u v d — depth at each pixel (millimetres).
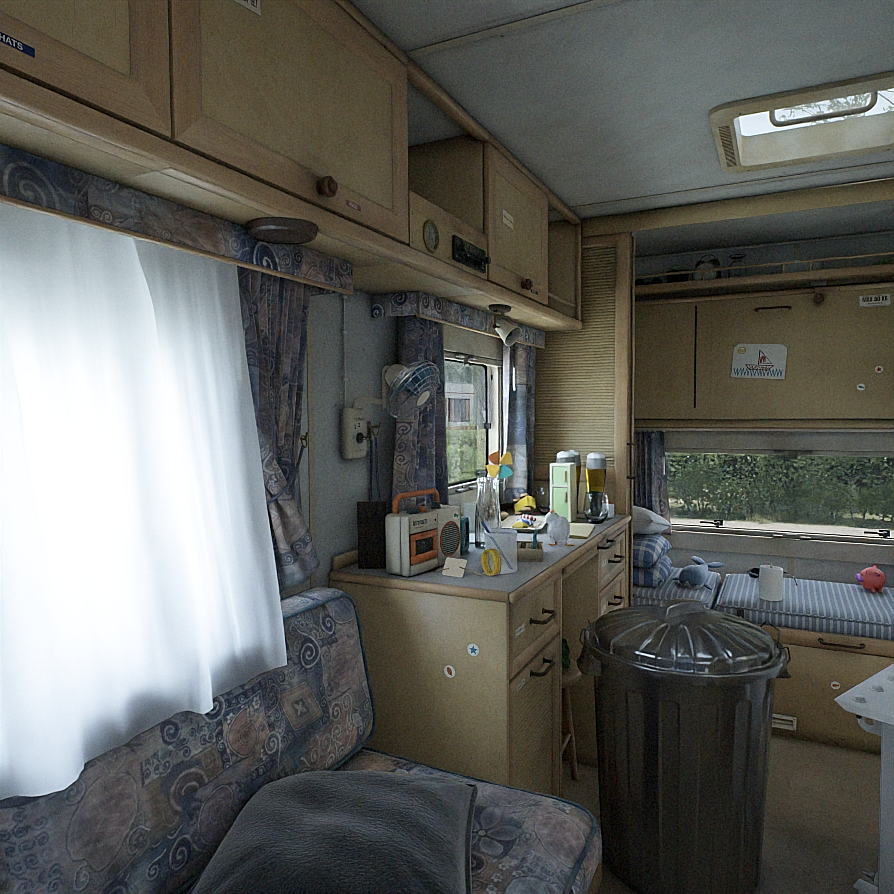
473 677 1546
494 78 1539
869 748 2382
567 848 1165
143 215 987
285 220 1122
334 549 1739
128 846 938
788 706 2491
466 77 1534
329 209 1202
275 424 1404
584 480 2719
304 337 1451
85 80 777
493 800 1281
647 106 1685
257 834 989
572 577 2295
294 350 1435
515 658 1577
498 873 1077
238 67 1003
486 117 1743
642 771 1646
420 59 1454
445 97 1592
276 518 1410
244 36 1013
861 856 1828
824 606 2535
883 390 2748
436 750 1598
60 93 761
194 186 968
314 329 1649
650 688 1610
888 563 2900
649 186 2286
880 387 2752
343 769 1387
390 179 1393
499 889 1041
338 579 1696
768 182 2253
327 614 1414
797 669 2472
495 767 1532
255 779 1150
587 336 2695
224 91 979
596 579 2258
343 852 946
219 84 971
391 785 1116
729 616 1812
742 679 1546
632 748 1663
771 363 2923
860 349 2777
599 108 1695
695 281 2984
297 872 913
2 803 818
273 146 1075
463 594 1542
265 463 1363
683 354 3083
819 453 3005
